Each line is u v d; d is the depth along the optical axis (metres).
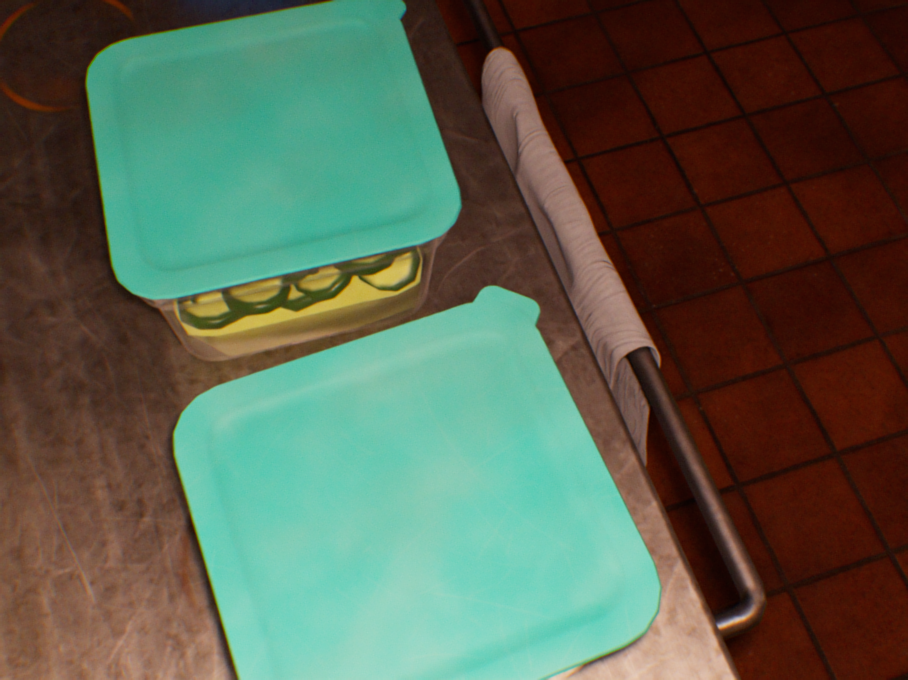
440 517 0.525
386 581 0.509
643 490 0.649
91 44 0.821
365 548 0.517
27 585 0.615
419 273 0.682
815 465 1.656
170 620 0.606
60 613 0.607
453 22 2.107
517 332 0.574
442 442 0.545
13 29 0.828
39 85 0.800
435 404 0.555
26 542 0.628
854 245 1.859
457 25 2.103
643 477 0.653
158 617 0.607
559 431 0.546
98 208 0.746
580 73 2.046
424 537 0.520
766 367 1.739
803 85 2.039
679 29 2.106
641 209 1.891
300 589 0.507
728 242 1.859
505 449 0.543
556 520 0.525
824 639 1.525
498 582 0.509
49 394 0.675
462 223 0.744
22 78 0.803
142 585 0.616
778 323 1.780
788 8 2.138
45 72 0.806
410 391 0.558
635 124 1.986
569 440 0.543
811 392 1.718
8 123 0.782
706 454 1.663
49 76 0.805
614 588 0.508
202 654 0.597
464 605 0.504
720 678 0.595
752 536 1.599
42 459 0.653
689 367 1.737
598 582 0.510
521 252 0.732
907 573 1.574
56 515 0.636
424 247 0.733
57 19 0.833
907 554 1.588
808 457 1.662
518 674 0.486
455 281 0.720
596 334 0.777
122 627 0.604
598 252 0.786
